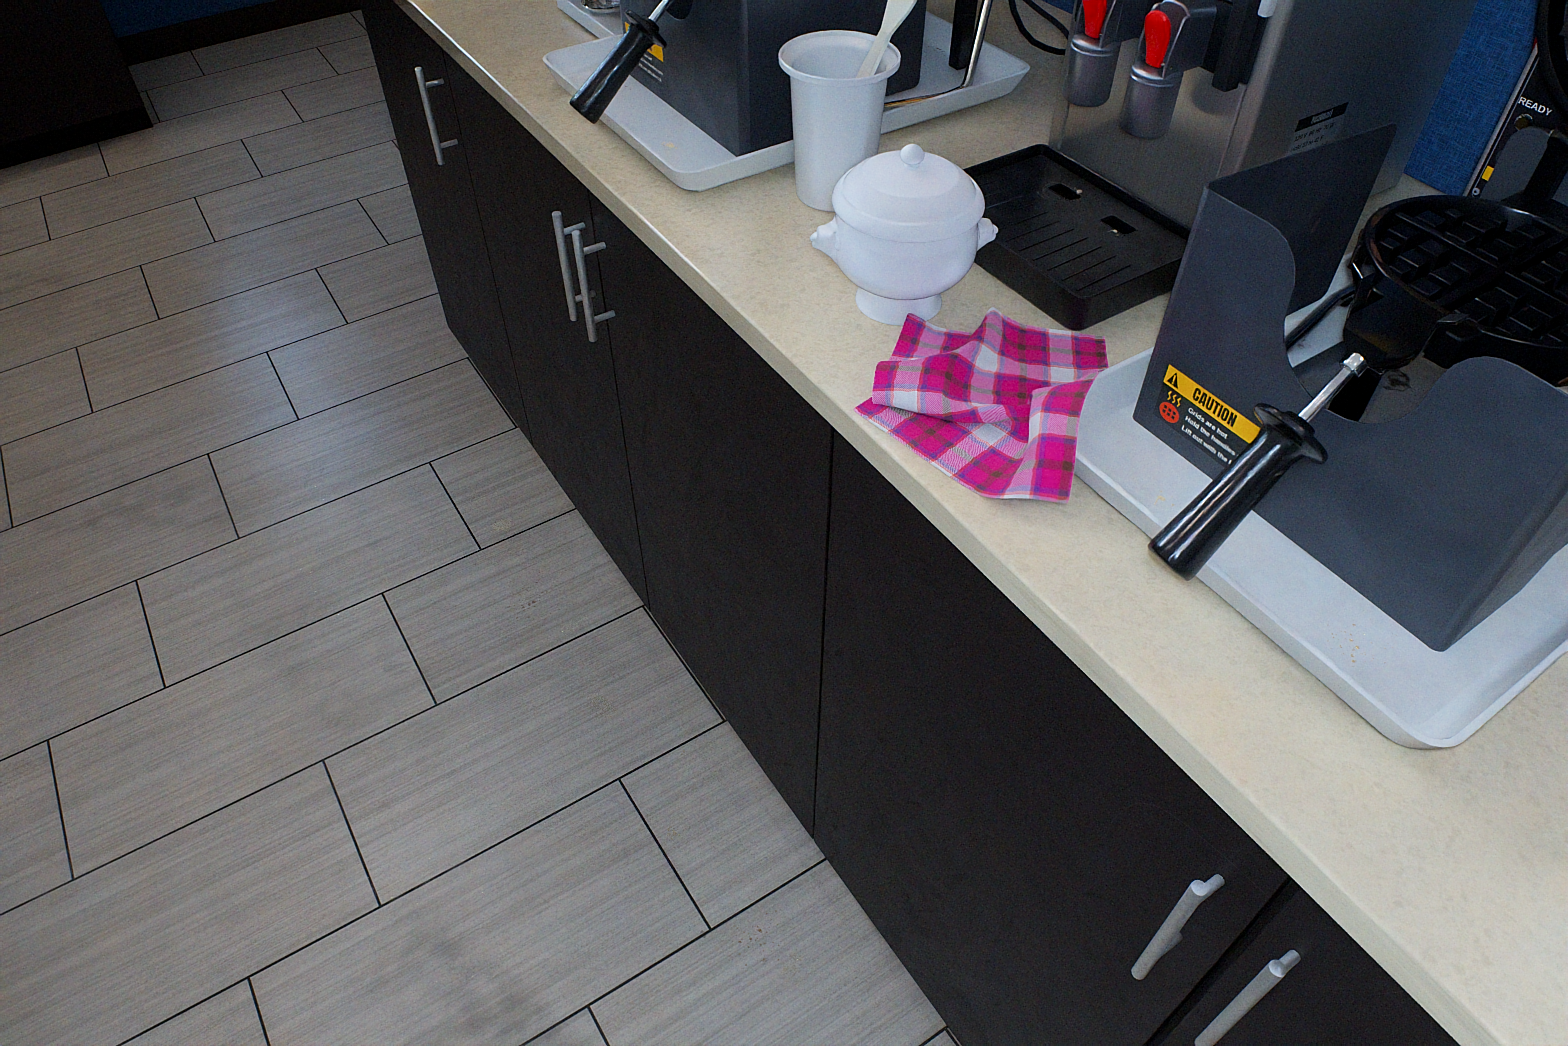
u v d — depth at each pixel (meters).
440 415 2.247
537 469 2.129
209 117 3.259
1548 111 0.733
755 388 0.997
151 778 1.640
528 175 1.341
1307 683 0.630
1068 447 0.719
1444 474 0.579
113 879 1.522
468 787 1.633
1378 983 0.581
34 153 3.076
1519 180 0.731
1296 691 0.627
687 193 1.035
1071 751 0.771
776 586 1.168
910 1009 1.400
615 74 1.044
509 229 1.526
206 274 2.635
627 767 1.658
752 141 1.042
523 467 2.134
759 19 0.959
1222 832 0.653
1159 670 0.638
